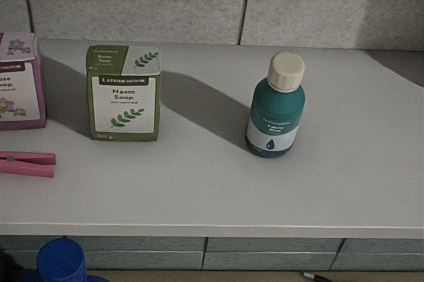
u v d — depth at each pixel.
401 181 0.651
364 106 0.700
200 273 1.128
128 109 0.612
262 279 1.131
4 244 1.049
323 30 0.724
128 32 0.715
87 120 0.661
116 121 0.625
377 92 0.713
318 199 0.631
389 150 0.671
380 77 0.725
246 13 0.701
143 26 0.710
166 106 0.679
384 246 1.099
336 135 0.676
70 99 0.674
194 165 0.641
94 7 0.687
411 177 0.654
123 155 0.641
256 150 0.646
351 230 0.622
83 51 0.711
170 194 0.621
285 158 0.655
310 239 1.072
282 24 0.715
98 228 0.603
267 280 1.130
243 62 0.721
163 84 0.694
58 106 0.667
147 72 0.580
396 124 0.690
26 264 1.103
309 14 0.705
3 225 0.593
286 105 0.598
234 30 0.719
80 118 0.661
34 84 0.601
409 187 0.647
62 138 0.646
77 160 0.634
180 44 0.728
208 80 0.703
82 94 0.678
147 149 0.647
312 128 0.678
